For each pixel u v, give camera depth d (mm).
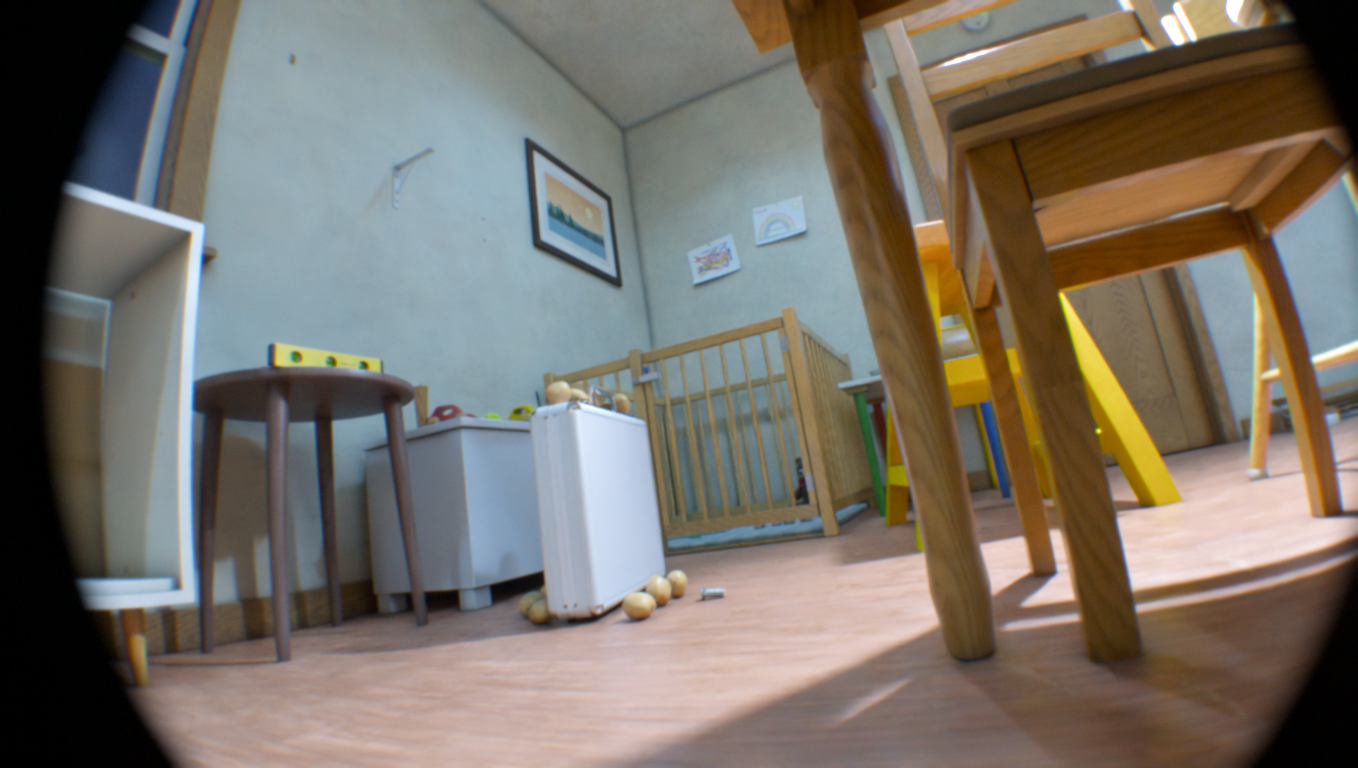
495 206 2282
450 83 2175
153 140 1196
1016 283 462
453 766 406
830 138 579
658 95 3312
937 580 490
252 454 1245
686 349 1990
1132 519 987
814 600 845
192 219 1194
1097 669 392
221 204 1282
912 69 930
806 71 591
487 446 1411
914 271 535
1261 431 1046
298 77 1542
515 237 2358
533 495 1521
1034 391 447
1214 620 418
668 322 3254
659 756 389
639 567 1159
